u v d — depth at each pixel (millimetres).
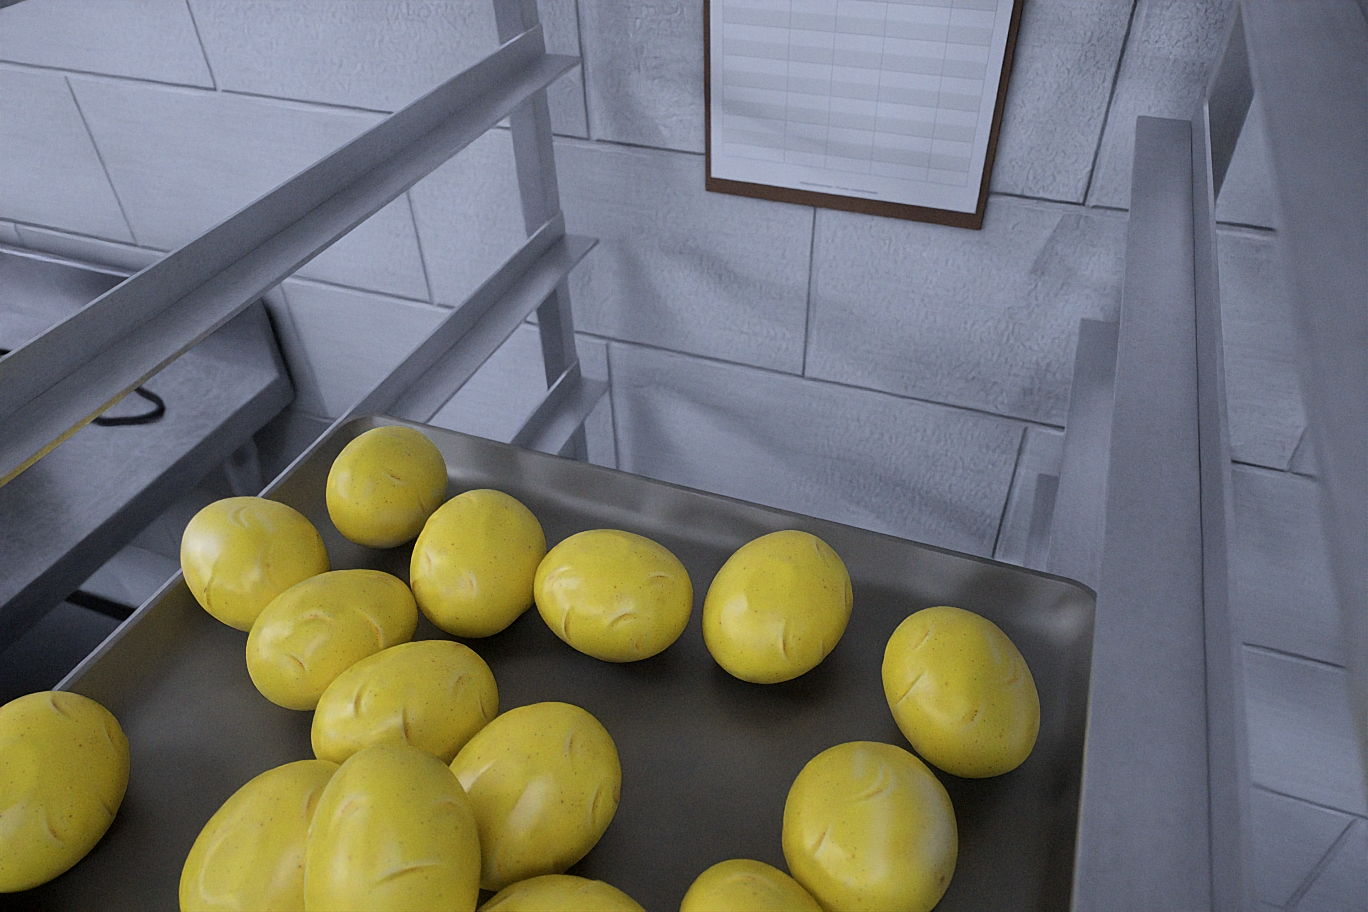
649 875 408
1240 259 706
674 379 973
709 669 489
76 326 433
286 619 439
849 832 354
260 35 900
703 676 486
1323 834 1030
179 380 1159
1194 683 293
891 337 852
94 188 1115
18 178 1154
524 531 495
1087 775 270
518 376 1051
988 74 685
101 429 1089
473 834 341
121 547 1000
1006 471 894
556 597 465
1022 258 765
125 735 432
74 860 401
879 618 512
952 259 787
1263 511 824
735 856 414
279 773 379
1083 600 493
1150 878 248
